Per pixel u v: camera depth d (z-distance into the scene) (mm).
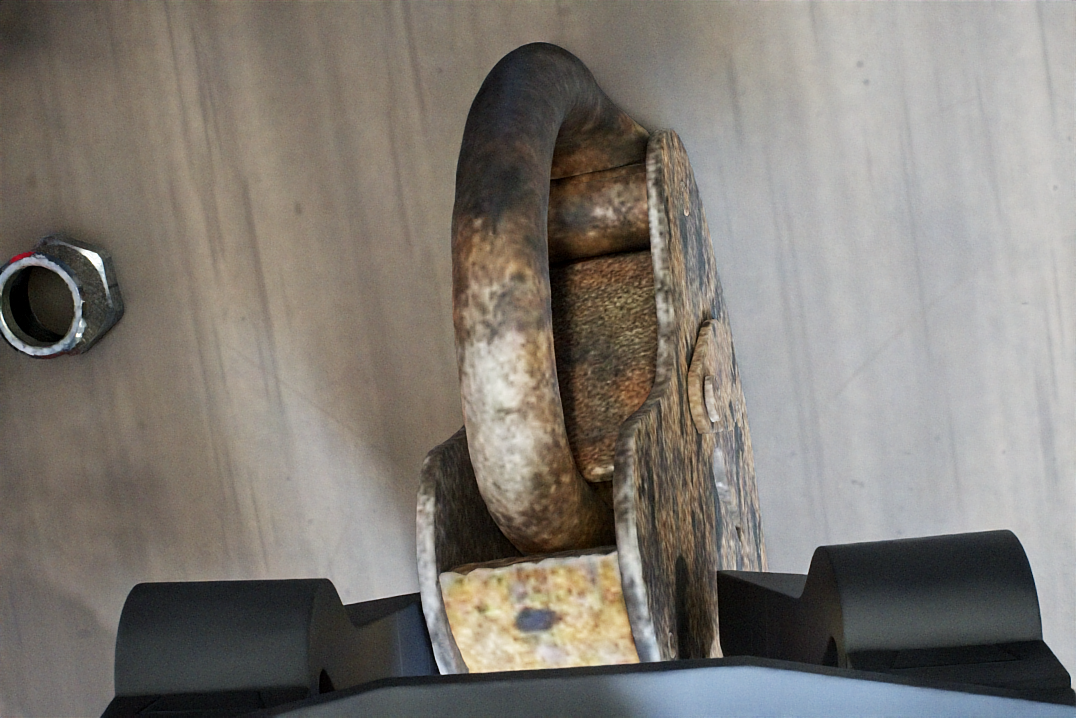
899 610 200
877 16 306
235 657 200
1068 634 320
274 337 339
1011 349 312
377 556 343
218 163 334
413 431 337
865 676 160
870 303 316
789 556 327
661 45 315
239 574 349
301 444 342
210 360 342
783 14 309
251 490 345
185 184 337
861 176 312
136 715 194
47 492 354
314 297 336
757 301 320
